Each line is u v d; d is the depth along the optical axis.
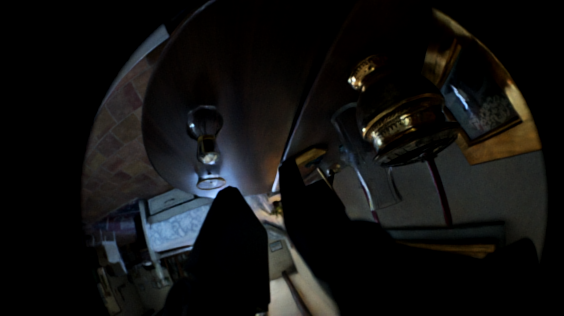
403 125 0.148
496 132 0.121
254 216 0.070
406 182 0.622
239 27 0.079
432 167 0.341
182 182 0.326
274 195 1.492
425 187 0.543
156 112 0.118
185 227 1.615
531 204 0.161
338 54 0.150
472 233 0.372
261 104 0.205
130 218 1.748
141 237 1.763
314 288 3.447
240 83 0.151
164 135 0.162
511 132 0.087
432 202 0.530
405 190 0.639
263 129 0.272
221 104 0.170
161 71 0.076
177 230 1.572
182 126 0.169
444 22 0.056
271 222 2.276
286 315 2.808
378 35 0.121
